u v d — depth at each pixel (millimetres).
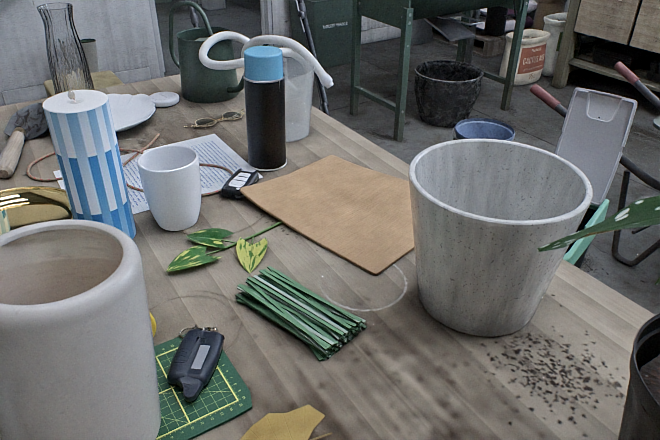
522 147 672
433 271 619
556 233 546
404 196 878
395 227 822
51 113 673
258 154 962
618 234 2226
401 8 2868
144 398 468
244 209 873
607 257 2277
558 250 571
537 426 541
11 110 1211
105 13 3670
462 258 575
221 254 774
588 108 1716
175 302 691
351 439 529
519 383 586
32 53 3550
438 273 613
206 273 739
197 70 1209
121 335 418
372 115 3521
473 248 560
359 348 627
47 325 374
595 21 3564
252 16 5688
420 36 4835
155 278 730
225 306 685
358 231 813
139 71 3948
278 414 526
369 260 755
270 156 963
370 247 780
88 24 3646
